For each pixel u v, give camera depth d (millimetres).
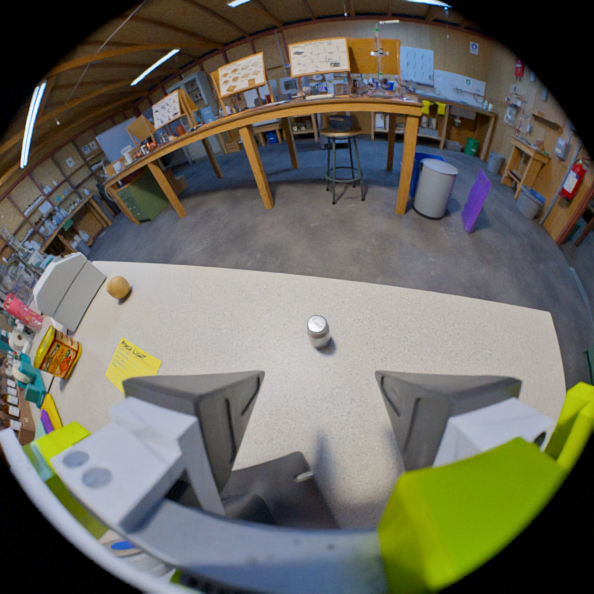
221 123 1089
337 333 210
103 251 2434
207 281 293
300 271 1265
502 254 1001
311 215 1580
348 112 1960
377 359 185
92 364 251
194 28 1071
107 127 2473
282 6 927
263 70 944
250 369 206
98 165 2684
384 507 103
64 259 276
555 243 882
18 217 1329
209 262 1507
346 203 1598
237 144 3366
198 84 2293
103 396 212
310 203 1689
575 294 597
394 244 1244
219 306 261
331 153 2398
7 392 172
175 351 235
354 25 1177
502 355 144
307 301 239
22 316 330
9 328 592
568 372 421
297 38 1573
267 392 189
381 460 131
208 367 215
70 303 300
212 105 2803
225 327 241
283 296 250
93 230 3112
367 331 203
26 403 207
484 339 161
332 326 215
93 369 244
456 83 1384
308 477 132
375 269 1162
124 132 2585
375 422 152
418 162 1218
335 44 691
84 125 1924
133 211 2239
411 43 1148
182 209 2078
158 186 2311
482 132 1772
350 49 748
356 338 202
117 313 307
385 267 1155
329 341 207
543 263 844
